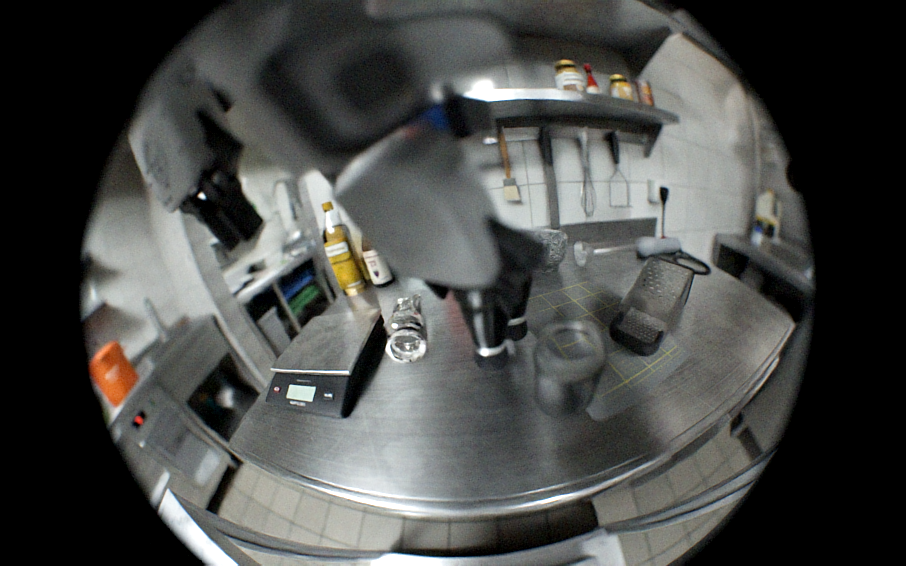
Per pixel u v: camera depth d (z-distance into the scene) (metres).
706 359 0.163
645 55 0.221
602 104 0.323
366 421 0.241
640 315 0.290
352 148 0.066
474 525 0.547
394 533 0.530
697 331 0.210
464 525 0.553
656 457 0.109
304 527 0.485
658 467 0.302
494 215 0.130
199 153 0.061
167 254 0.704
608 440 0.153
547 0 0.165
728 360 0.135
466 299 0.209
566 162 0.537
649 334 0.249
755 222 0.370
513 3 0.198
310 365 0.297
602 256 0.538
